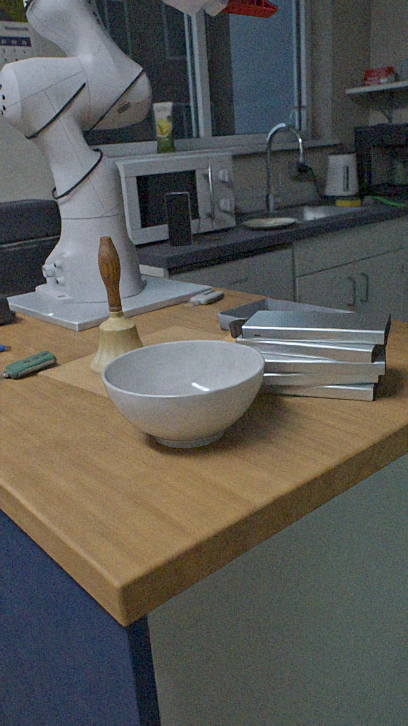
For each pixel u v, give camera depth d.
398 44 3.012
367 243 2.492
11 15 1.998
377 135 2.955
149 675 0.456
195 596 0.470
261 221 2.347
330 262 2.370
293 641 0.570
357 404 0.624
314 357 0.627
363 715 0.692
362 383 0.634
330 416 0.602
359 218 2.393
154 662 0.457
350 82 3.087
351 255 2.443
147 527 0.449
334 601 0.601
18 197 2.139
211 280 1.998
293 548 0.539
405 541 0.669
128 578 0.399
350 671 0.652
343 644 0.630
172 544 0.428
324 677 0.620
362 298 2.550
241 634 0.517
